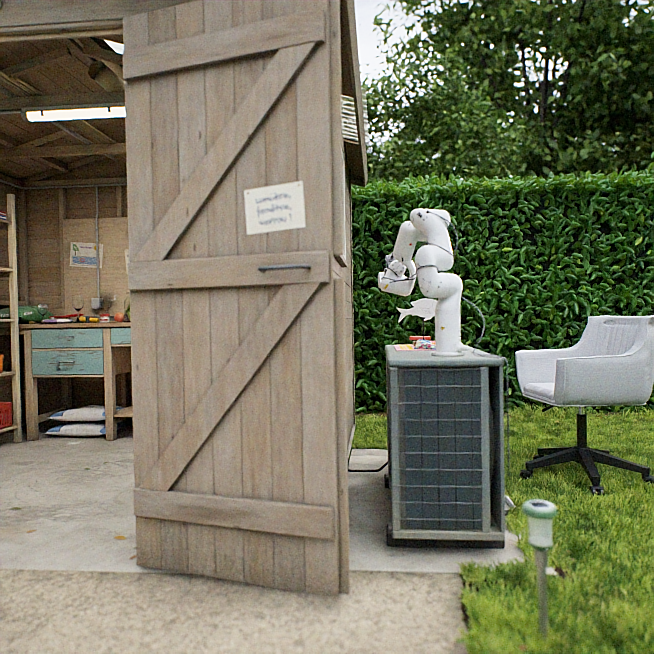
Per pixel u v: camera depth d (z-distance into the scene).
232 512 1.745
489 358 1.920
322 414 1.659
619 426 4.068
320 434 1.663
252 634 1.515
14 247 3.911
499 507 1.957
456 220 4.910
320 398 1.660
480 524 1.944
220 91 1.749
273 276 1.678
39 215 4.564
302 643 1.469
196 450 1.787
